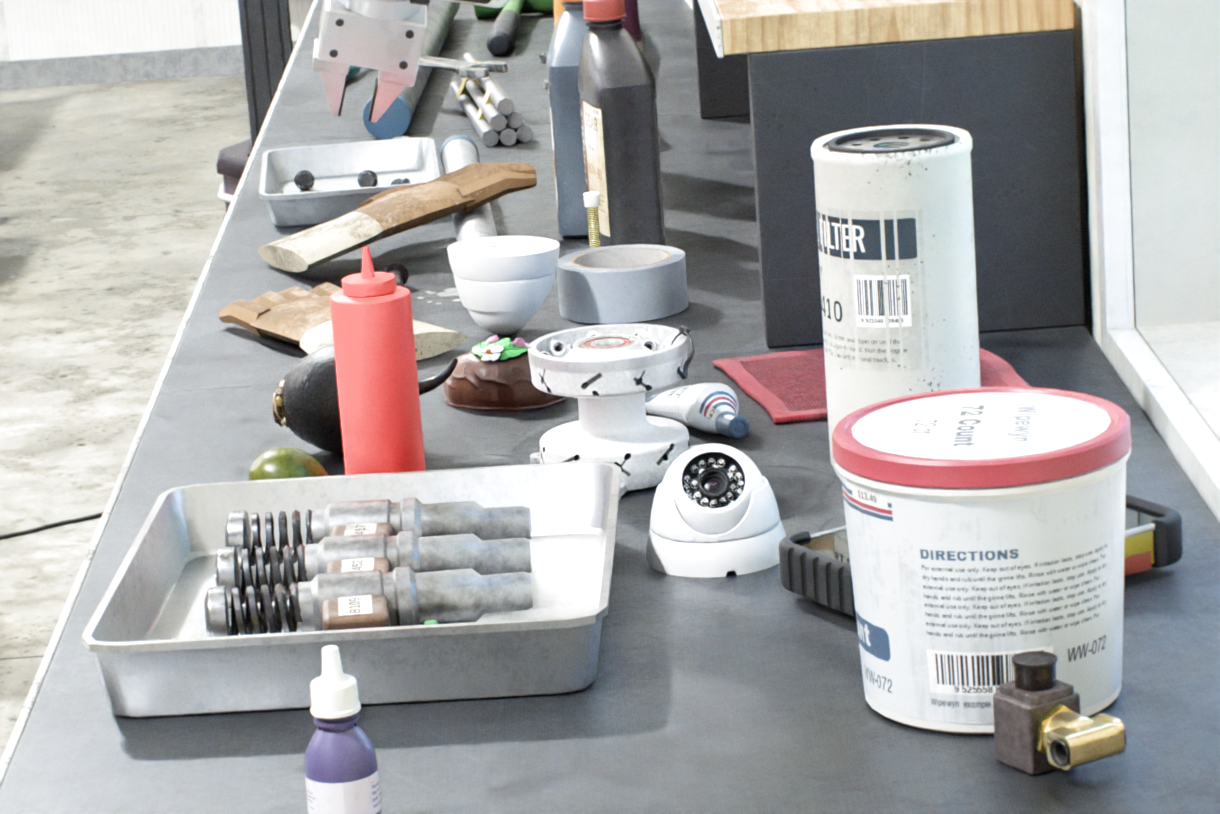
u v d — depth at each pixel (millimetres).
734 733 2014
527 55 4514
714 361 2848
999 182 2869
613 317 3021
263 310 3057
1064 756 1892
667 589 2286
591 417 2533
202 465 2669
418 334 2940
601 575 2307
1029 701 1909
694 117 3984
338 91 2510
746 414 2700
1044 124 2858
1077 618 1971
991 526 1942
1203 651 2095
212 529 2423
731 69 3957
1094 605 1978
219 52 11220
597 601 2257
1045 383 2727
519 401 2757
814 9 2841
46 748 2074
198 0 11181
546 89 4245
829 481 2504
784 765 1959
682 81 4231
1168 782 1893
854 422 2034
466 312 3109
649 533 2342
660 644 2178
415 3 2445
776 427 2657
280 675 2097
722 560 2302
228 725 2090
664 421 2574
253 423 2781
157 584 2319
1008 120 2857
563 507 2410
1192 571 2245
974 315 2445
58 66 11225
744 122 3930
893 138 2458
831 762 1958
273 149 3977
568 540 2395
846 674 2099
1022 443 1964
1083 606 1972
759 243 2894
